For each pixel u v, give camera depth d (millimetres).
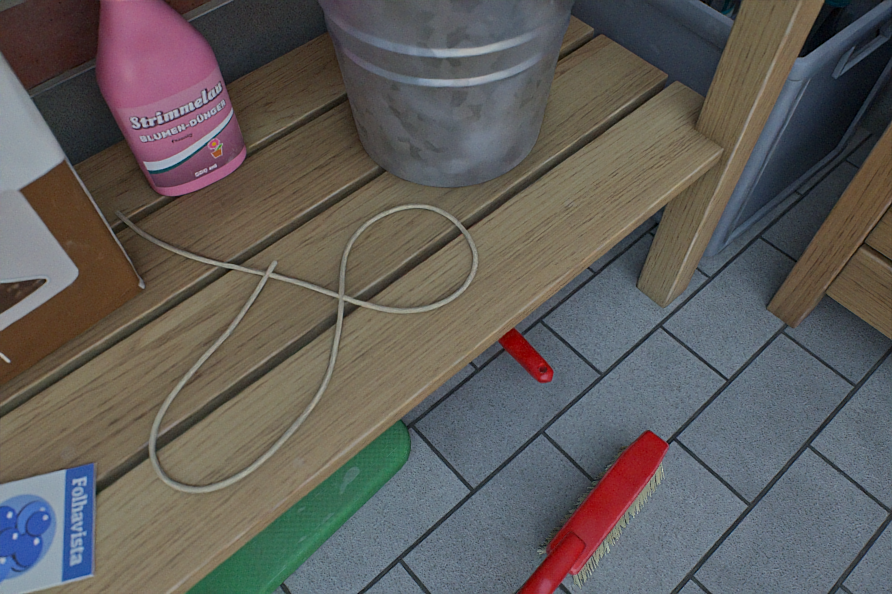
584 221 600
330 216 606
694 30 708
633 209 607
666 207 749
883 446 761
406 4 453
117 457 490
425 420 782
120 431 501
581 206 609
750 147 664
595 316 853
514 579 691
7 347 497
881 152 631
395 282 568
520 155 624
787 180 906
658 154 642
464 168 599
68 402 513
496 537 712
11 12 574
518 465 753
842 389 798
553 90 689
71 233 480
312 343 538
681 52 745
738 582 687
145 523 465
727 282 878
